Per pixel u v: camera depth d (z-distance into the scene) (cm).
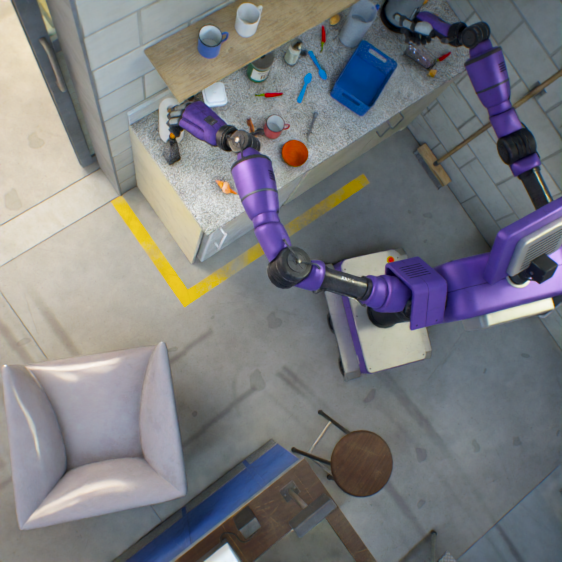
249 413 321.0
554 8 233.7
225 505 254.8
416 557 329.9
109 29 170.9
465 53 275.4
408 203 358.3
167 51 194.5
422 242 356.8
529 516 347.6
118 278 315.9
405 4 252.9
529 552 344.6
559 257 200.1
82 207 316.9
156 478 241.8
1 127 313.5
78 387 258.2
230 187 242.6
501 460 348.6
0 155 311.5
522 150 216.8
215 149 243.4
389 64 257.1
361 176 354.1
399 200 357.3
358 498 327.4
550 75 253.7
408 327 317.5
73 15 153.7
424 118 345.6
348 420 332.2
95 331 309.7
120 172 288.0
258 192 179.6
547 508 350.7
